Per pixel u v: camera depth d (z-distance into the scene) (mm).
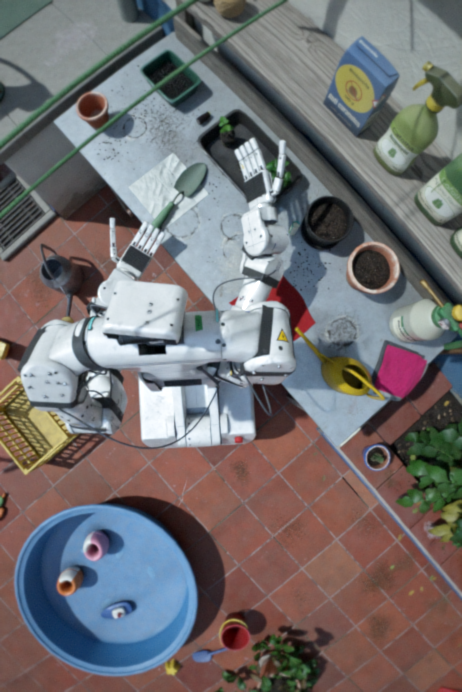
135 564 1989
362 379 1025
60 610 1973
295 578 1987
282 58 801
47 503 2009
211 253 1231
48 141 1503
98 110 1226
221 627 1874
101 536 1922
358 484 2006
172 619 1963
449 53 609
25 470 1799
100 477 2014
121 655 1866
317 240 1147
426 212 768
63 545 1994
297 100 797
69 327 732
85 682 1963
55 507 2008
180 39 1246
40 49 1370
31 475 2015
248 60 805
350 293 1223
